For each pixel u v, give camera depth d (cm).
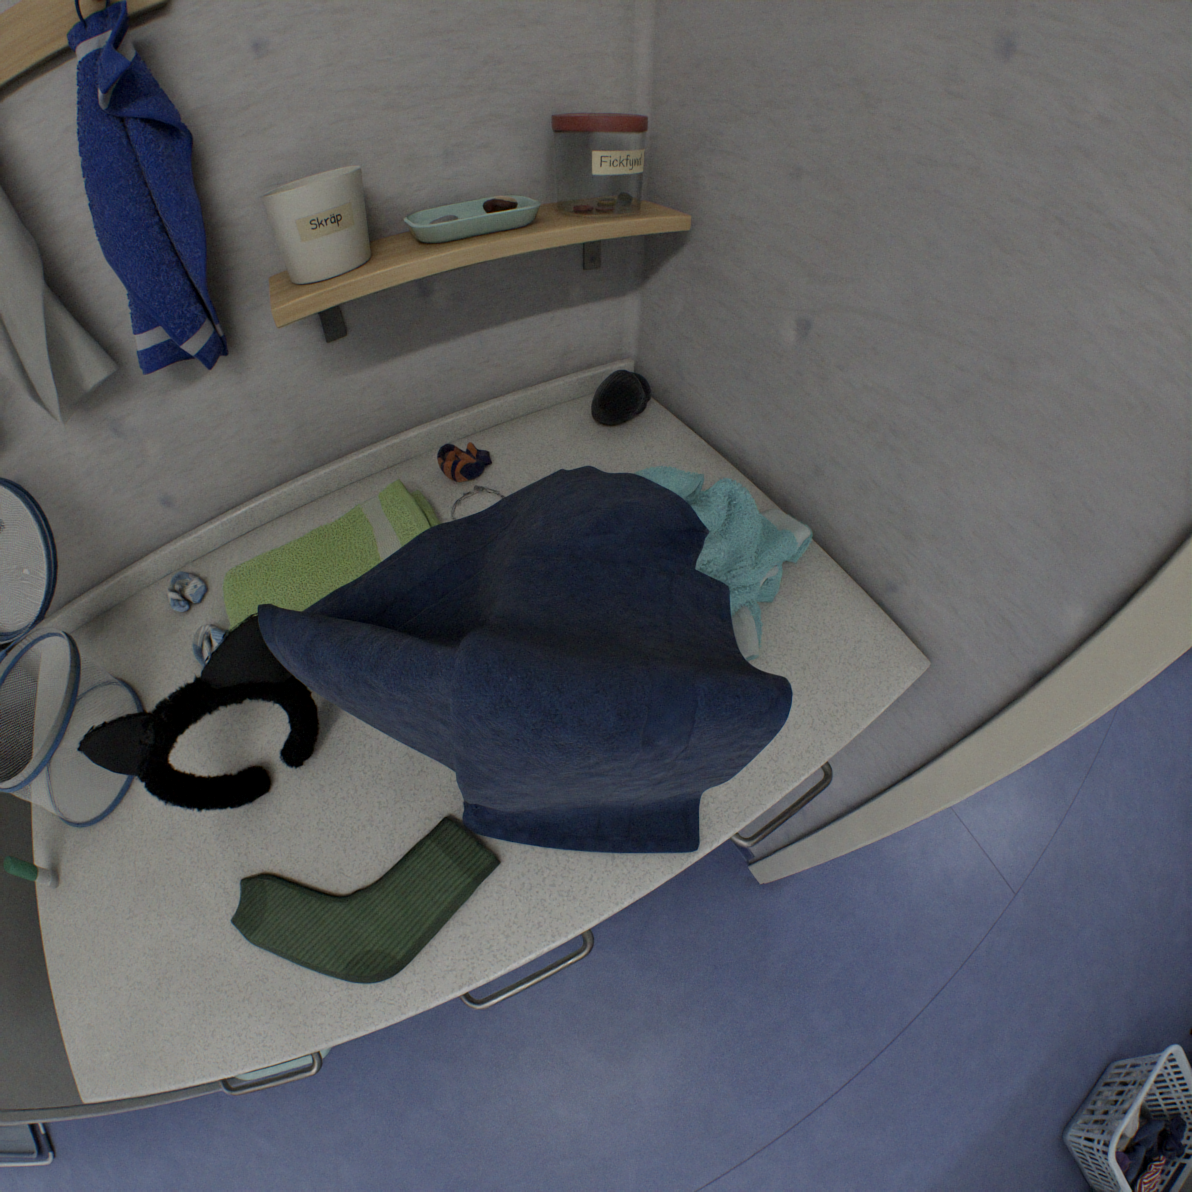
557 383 65.4
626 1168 67.9
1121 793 110.2
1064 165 15.9
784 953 98.7
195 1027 23.5
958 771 44.8
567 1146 71.6
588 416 66.4
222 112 24.2
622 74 38.7
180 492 47.2
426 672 26.1
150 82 16.5
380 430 58.5
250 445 49.4
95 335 30.3
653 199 50.5
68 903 26.7
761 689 25.1
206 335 34.4
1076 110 12.7
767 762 39.2
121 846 31.4
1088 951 82.8
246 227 33.4
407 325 50.8
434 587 46.4
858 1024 85.6
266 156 29.6
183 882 30.7
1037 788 116.6
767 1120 73.4
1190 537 18.2
